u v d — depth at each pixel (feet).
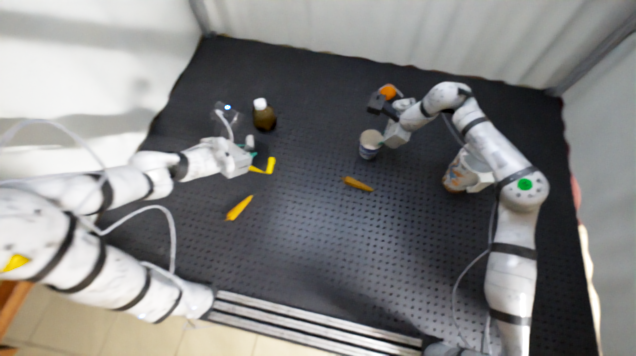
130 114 3.673
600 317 3.073
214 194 3.643
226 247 3.361
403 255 3.345
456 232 3.468
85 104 3.065
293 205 3.592
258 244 3.380
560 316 3.088
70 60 2.798
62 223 1.129
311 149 3.941
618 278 2.938
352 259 3.319
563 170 3.845
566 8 3.412
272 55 4.691
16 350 4.965
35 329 5.134
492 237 3.447
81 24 2.848
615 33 3.470
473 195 3.676
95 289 1.394
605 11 3.348
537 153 3.953
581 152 3.741
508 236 2.152
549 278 3.253
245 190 3.671
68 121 2.897
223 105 2.309
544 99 4.361
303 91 4.376
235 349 5.038
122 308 1.696
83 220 1.272
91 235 1.349
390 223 3.507
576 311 3.111
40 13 2.491
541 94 4.402
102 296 1.468
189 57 4.604
